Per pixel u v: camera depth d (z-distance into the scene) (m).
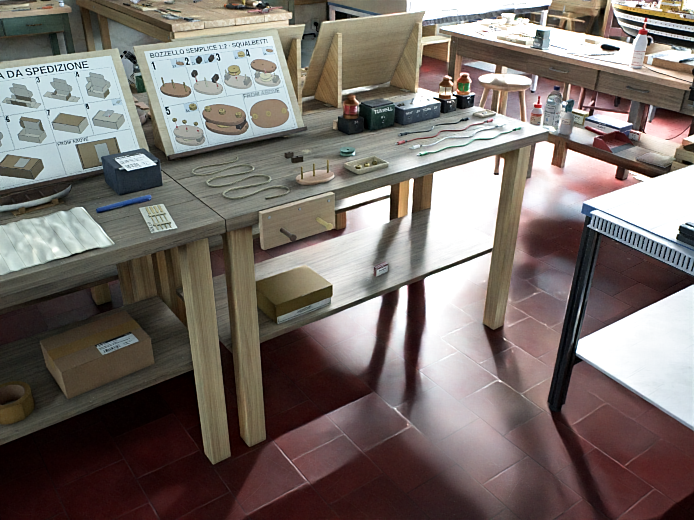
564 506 1.856
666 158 3.256
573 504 1.863
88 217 1.596
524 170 2.295
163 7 4.006
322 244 2.478
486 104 5.318
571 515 1.830
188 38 1.996
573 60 3.275
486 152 2.075
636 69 3.075
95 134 1.808
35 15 4.248
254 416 1.996
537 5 5.193
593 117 3.695
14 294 2.155
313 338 2.536
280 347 2.484
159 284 2.331
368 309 2.714
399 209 2.878
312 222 1.744
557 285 2.894
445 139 2.128
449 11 4.748
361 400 2.232
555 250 3.175
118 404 2.203
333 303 2.127
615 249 3.190
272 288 2.064
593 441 2.076
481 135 2.167
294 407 2.199
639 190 1.928
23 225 1.556
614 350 2.103
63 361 1.711
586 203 1.844
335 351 2.466
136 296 2.148
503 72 4.294
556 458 2.013
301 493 1.887
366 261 2.368
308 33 5.740
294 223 1.709
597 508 1.851
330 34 2.310
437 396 2.253
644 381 1.972
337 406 2.205
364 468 1.971
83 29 4.880
